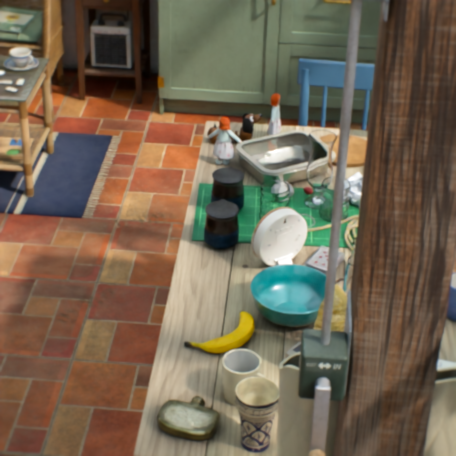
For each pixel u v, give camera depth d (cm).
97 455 316.5
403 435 148.0
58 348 359.0
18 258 404.7
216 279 262.6
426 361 141.0
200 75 500.0
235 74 498.3
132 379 346.4
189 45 492.6
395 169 126.5
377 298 136.4
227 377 219.9
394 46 118.6
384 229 131.0
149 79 548.5
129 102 524.4
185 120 509.0
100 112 514.0
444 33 117.3
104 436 323.4
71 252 409.2
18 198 441.5
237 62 495.1
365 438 148.9
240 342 237.9
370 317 138.0
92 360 354.3
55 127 499.2
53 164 467.1
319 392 137.7
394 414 146.2
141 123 505.1
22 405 334.5
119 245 414.2
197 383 229.0
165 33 489.7
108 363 353.0
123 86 540.3
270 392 210.8
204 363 234.8
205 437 212.5
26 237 417.4
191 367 233.5
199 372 232.2
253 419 205.6
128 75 516.7
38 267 399.9
